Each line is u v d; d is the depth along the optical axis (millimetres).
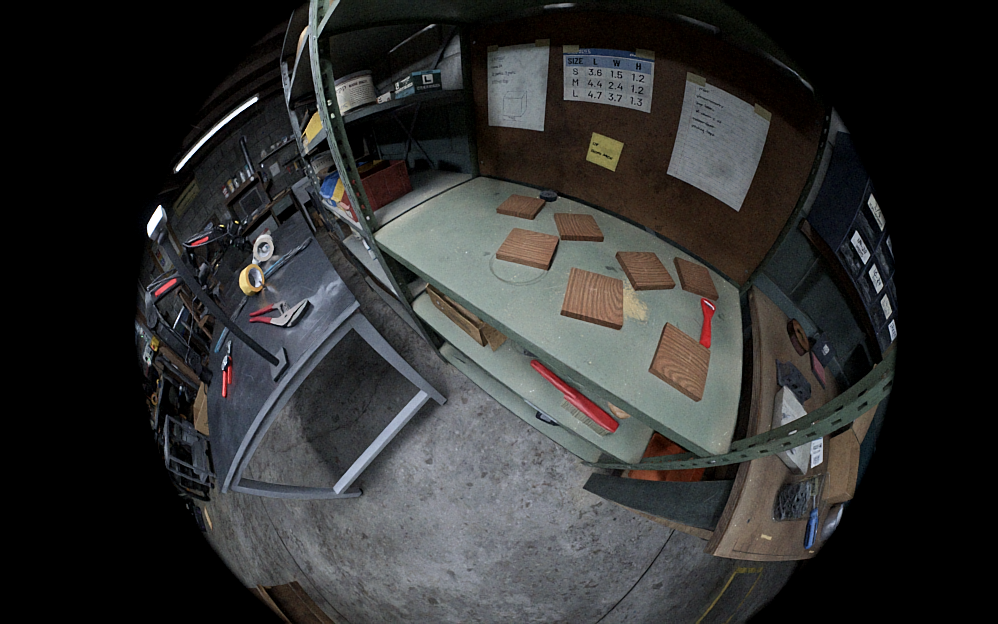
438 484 800
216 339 304
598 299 336
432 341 997
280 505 471
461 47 281
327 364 1125
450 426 970
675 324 325
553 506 748
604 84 268
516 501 767
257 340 320
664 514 260
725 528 99
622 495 467
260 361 287
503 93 401
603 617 289
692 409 240
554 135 443
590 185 498
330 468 751
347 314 382
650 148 331
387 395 1043
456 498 766
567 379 603
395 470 816
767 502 88
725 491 166
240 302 414
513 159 570
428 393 849
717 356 285
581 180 503
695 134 238
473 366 1009
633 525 642
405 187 626
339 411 958
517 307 346
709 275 384
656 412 244
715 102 151
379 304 1411
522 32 215
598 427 500
